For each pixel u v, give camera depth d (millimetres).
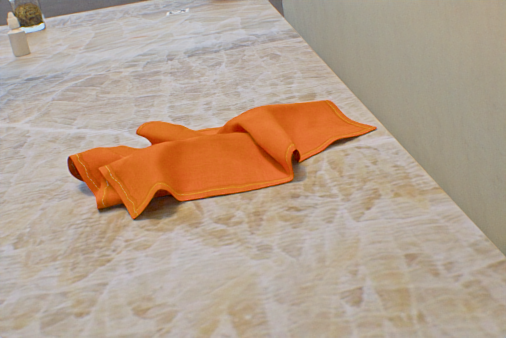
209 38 1003
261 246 385
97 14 1471
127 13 1408
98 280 381
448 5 636
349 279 339
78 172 529
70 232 447
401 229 377
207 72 804
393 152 481
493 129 578
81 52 1069
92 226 450
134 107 712
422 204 400
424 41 731
